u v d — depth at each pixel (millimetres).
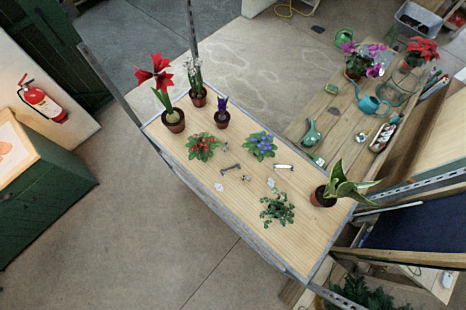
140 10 3365
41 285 1708
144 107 2531
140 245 1889
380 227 1442
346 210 1074
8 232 1501
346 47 1561
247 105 2576
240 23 3252
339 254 1763
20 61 1373
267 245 993
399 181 1449
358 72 1599
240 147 1213
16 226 1535
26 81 1487
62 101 1829
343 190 823
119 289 1732
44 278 1733
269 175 1146
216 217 2014
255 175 1144
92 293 1708
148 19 3261
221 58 2908
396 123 1558
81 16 3301
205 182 1121
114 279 1763
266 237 1012
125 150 2286
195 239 1926
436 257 831
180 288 1754
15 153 1308
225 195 1094
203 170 1149
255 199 1089
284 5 3486
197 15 3319
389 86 1727
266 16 3349
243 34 3138
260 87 2702
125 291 1727
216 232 1957
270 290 1764
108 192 2086
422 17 2704
